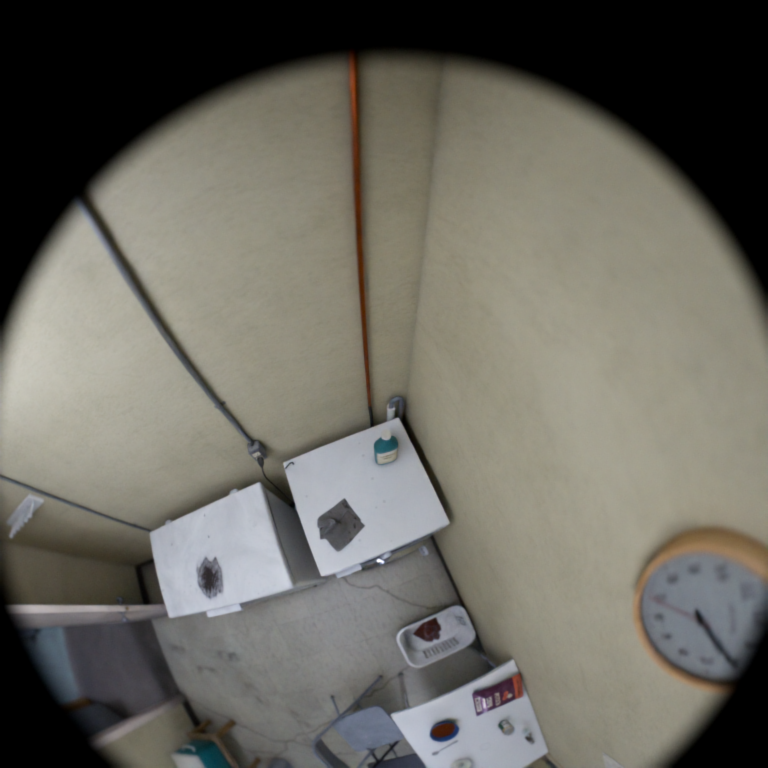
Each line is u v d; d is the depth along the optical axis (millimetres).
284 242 431
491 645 1384
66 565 755
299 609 1769
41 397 241
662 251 108
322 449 1297
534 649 801
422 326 847
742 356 73
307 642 1674
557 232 233
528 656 869
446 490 1281
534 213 242
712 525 147
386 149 271
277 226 382
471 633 1556
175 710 1030
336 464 1272
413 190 395
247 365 729
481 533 1040
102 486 687
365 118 188
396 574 1895
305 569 1389
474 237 403
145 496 957
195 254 331
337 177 316
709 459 148
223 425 905
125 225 161
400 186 378
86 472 563
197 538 1112
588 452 397
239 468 1222
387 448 1126
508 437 650
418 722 911
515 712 900
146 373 503
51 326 170
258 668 1540
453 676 1590
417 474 1264
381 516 1195
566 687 571
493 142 180
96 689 915
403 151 282
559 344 369
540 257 297
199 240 307
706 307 93
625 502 327
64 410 335
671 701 148
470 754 793
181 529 1120
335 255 527
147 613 1117
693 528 182
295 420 1111
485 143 192
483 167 242
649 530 275
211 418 836
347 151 257
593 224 170
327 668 1601
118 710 903
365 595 1834
